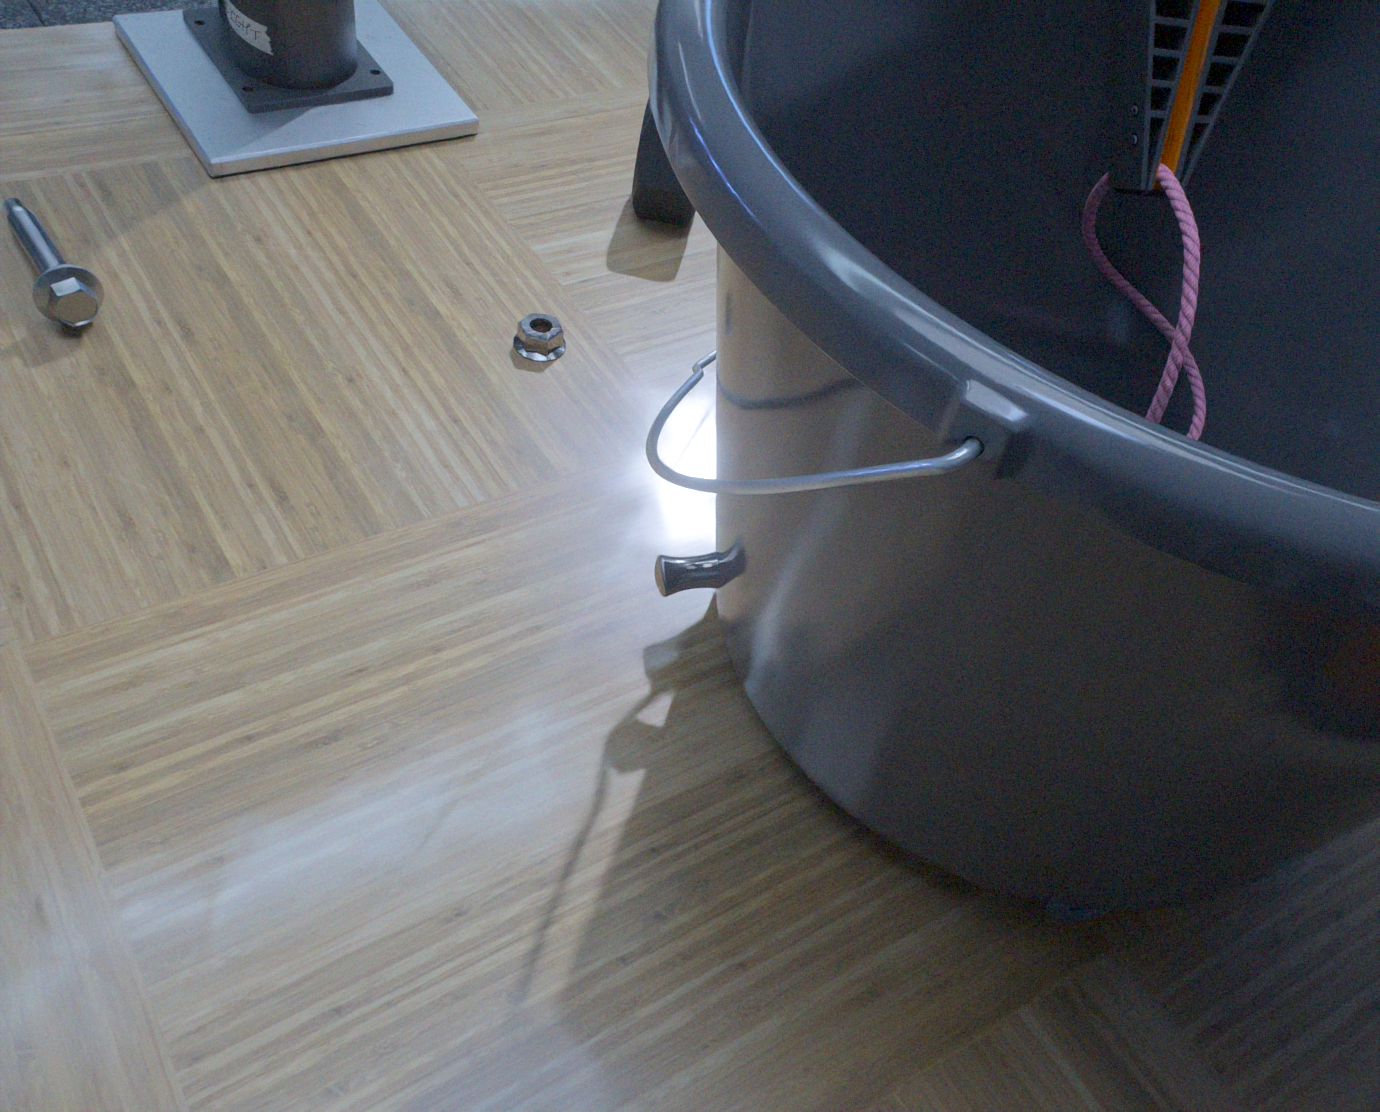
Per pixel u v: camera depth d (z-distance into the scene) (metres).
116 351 0.552
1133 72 0.414
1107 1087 0.401
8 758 0.420
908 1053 0.398
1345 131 0.475
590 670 0.477
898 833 0.415
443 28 0.782
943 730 0.354
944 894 0.437
